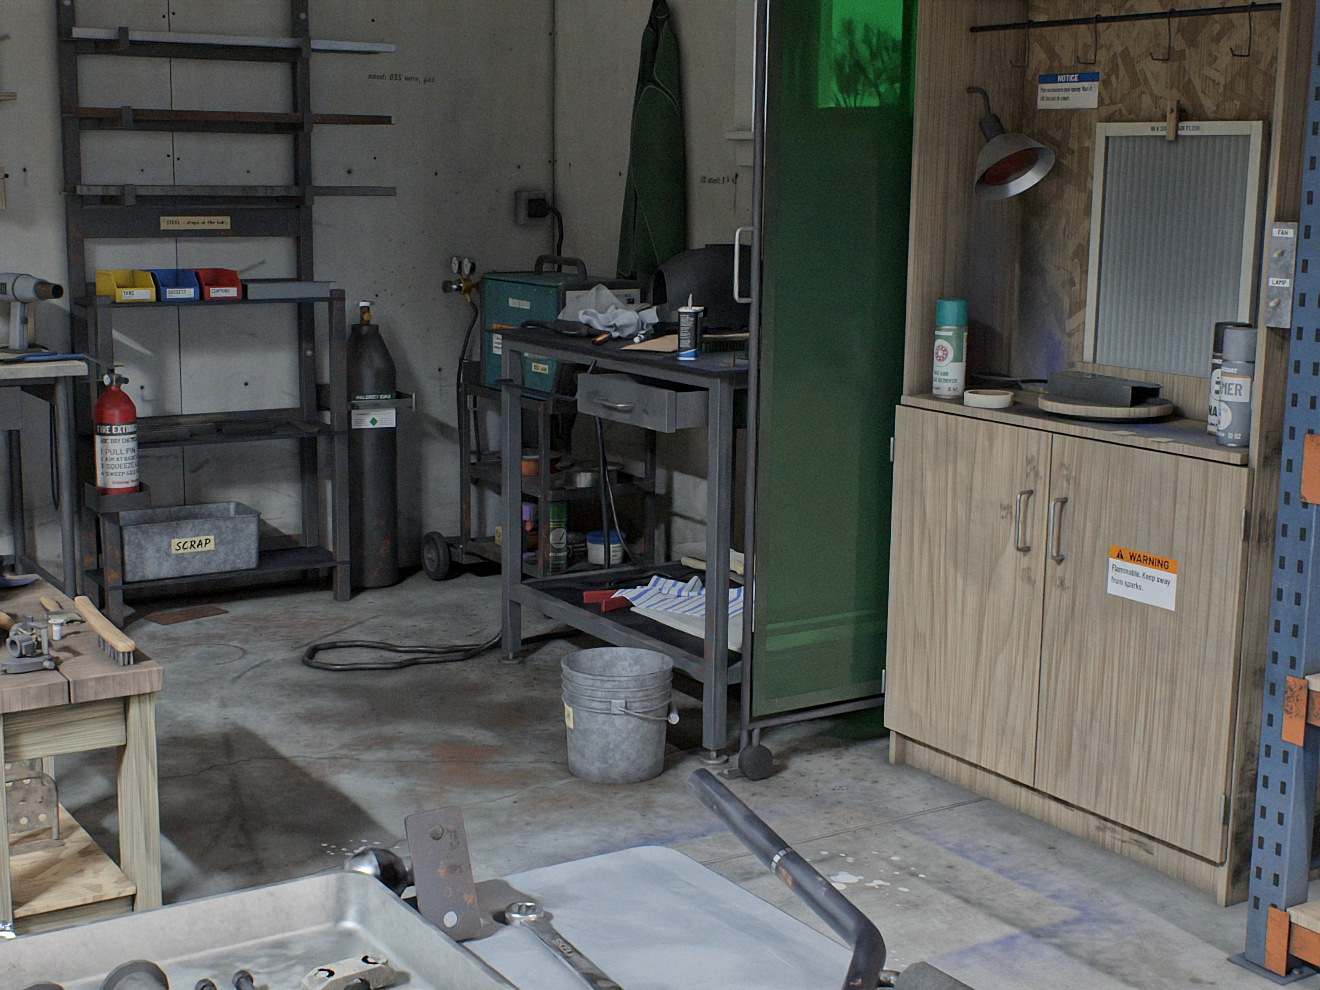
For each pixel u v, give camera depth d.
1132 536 3.296
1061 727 3.488
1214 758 3.180
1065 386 3.552
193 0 5.117
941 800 3.737
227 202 5.206
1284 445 2.837
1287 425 2.829
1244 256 3.380
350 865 1.292
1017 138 3.639
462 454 5.437
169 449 5.281
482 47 5.611
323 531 5.579
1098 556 3.370
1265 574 3.134
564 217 5.777
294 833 3.504
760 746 3.825
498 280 5.364
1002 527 3.578
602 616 4.353
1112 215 3.648
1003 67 3.811
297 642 4.881
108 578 4.957
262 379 5.399
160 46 5.036
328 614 5.185
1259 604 3.138
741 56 4.885
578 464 5.255
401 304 5.600
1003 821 3.623
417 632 5.002
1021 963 2.979
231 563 5.155
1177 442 3.200
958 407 3.656
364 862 1.291
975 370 3.901
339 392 5.233
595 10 5.517
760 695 3.817
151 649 4.792
